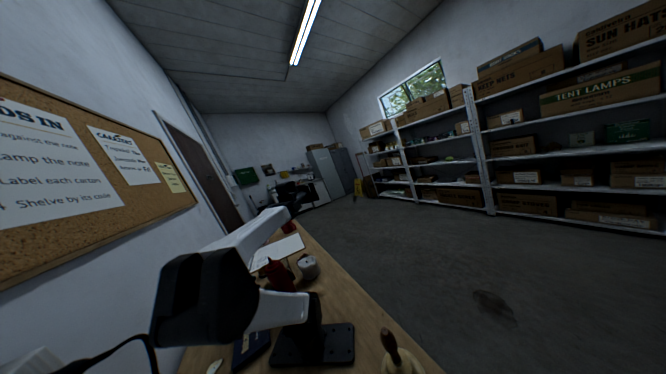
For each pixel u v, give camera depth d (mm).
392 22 1774
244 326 171
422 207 2344
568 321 734
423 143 2034
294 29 1589
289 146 3814
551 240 1220
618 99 964
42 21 474
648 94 892
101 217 347
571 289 861
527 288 915
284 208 361
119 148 498
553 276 950
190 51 1580
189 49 1555
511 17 1353
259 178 3420
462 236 1495
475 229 1557
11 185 242
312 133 4171
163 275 177
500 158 1486
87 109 446
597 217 1191
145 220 460
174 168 800
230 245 205
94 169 384
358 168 4194
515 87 1238
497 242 1322
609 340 649
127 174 478
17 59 355
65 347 228
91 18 766
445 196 2102
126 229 389
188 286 180
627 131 1092
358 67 2536
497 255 1191
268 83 2431
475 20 1522
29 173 268
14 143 268
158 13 1196
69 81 462
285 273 462
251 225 273
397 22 1790
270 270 435
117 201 401
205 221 888
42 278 239
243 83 2293
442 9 1674
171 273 176
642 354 596
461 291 981
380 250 1555
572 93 1080
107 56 737
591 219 1218
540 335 708
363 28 1769
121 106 650
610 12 1041
